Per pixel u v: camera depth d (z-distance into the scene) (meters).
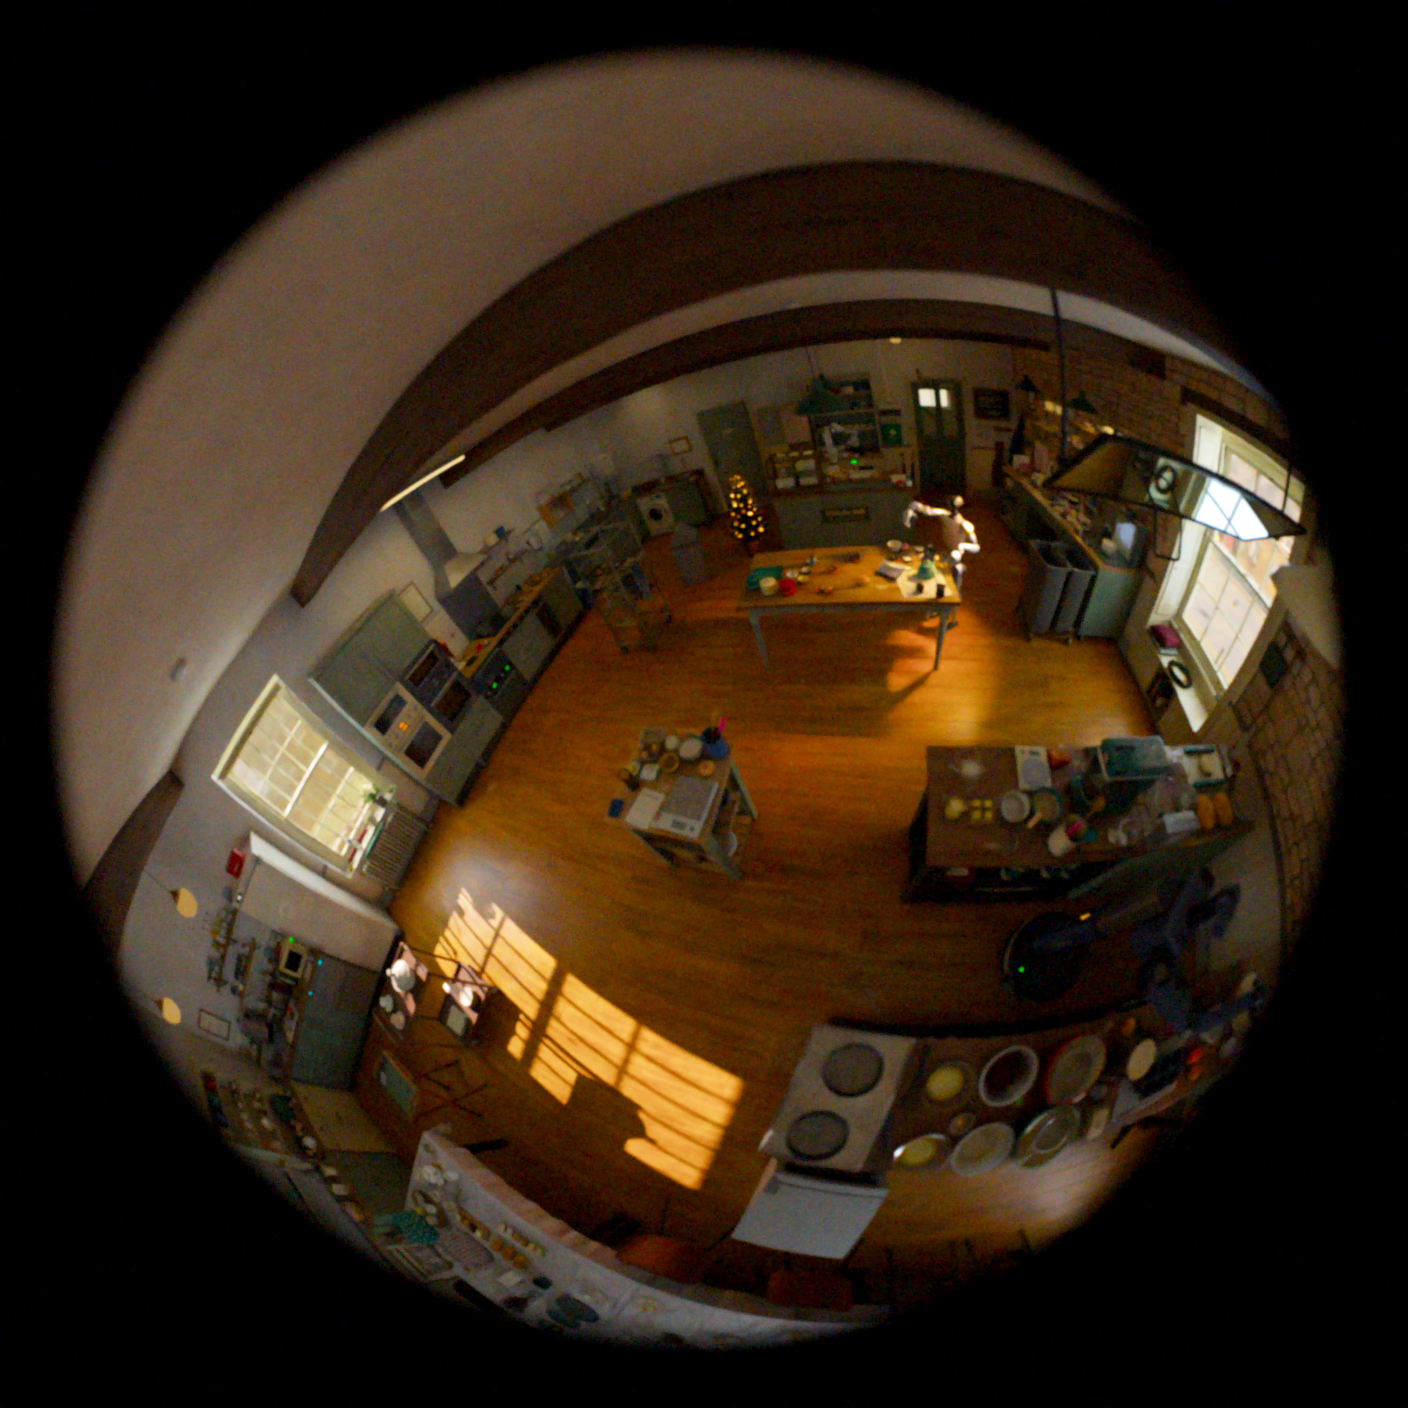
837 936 1.890
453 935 2.545
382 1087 0.957
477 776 3.888
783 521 4.421
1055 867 1.203
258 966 1.181
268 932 1.469
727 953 2.024
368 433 0.742
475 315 0.472
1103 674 2.142
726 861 2.065
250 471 0.302
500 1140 1.123
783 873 2.282
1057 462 0.660
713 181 0.208
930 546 2.760
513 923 2.529
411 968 1.619
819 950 1.867
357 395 0.457
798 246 0.310
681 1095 1.410
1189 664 1.266
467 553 3.791
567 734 3.864
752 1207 0.466
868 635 3.456
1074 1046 0.437
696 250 0.352
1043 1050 0.515
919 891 1.643
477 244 0.213
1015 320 0.997
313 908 1.784
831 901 2.052
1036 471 3.179
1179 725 1.257
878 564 2.857
